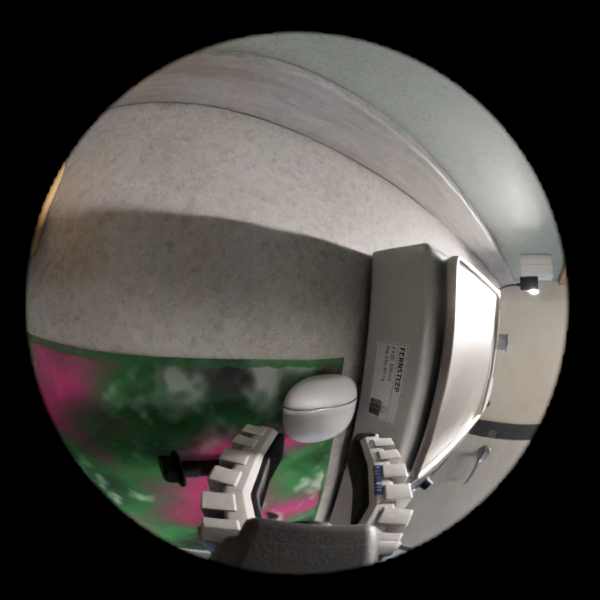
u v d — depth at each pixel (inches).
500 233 11.07
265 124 5.76
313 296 6.68
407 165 7.09
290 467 6.31
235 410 5.48
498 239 12.09
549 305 14.56
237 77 3.60
